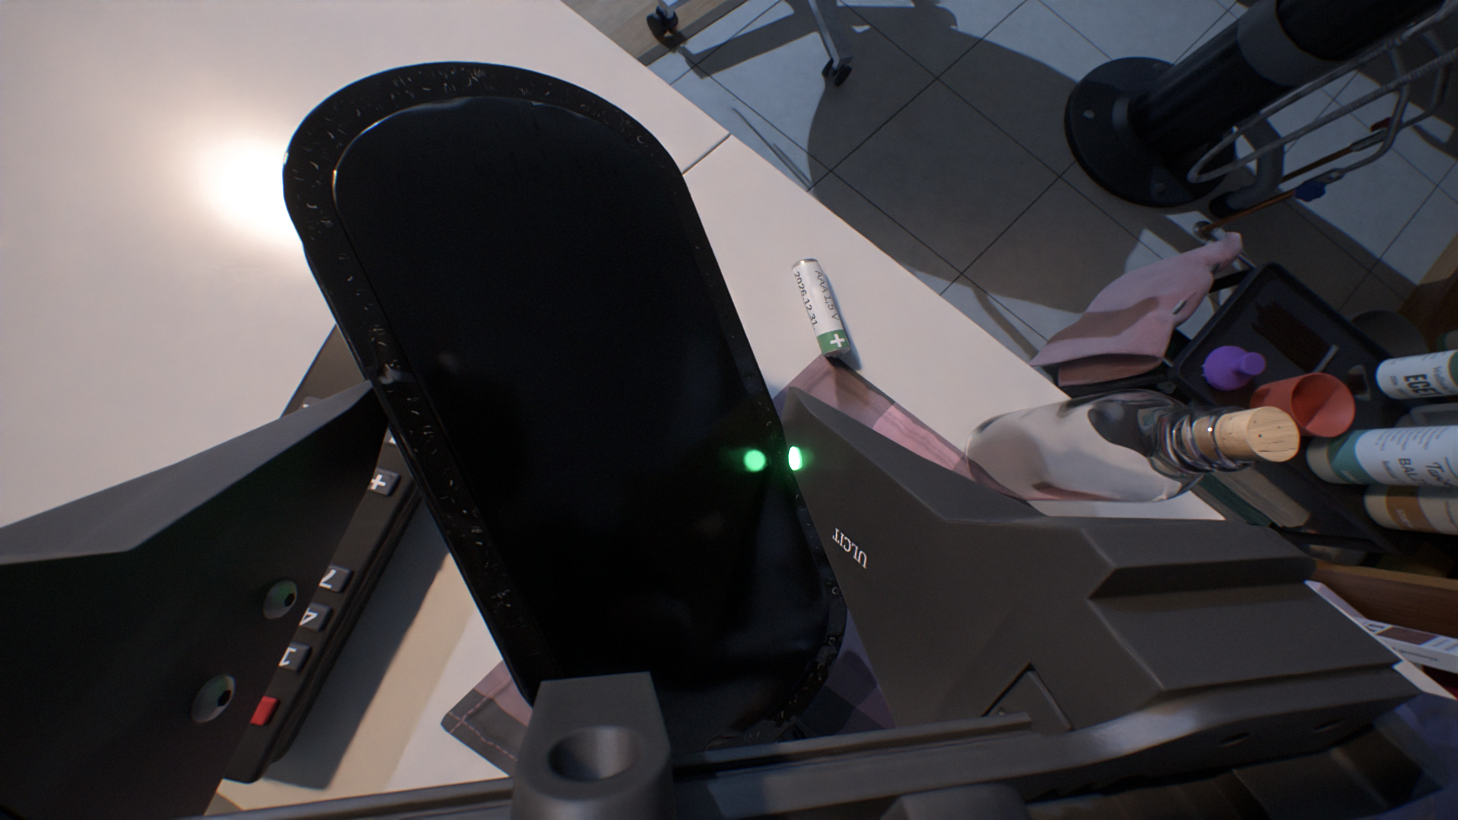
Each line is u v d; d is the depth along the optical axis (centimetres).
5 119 19.7
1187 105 107.4
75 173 19.8
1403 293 129.6
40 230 19.4
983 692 7.7
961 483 9.3
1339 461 80.1
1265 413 14.1
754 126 110.1
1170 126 112.0
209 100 20.8
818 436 11.4
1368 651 6.0
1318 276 126.5
